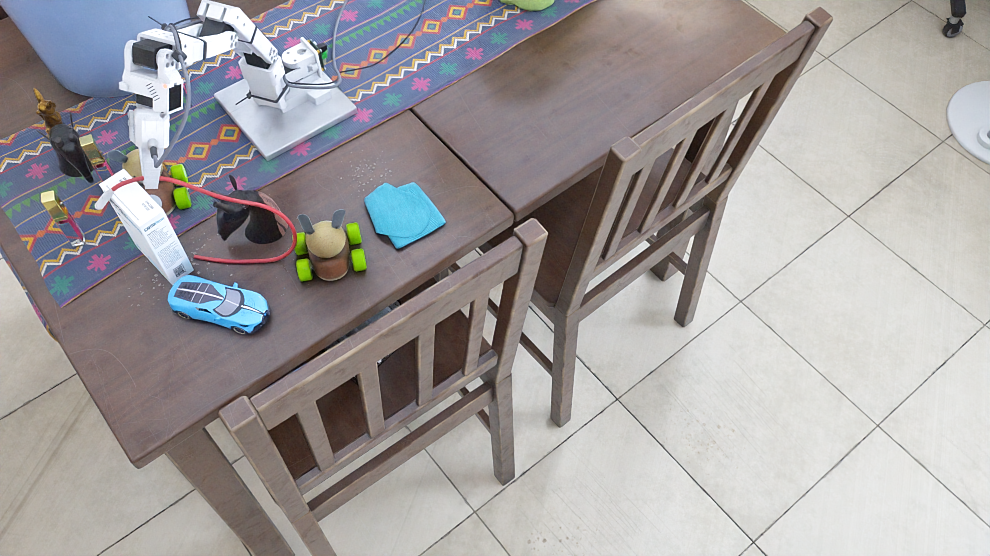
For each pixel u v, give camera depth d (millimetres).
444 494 1782
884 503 1782
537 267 1088
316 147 1300
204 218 1227
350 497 1395
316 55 1280
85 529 1736
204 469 1227
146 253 1159
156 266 1169
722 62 1410
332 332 1136
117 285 1169
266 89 1250
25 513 1752
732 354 1963
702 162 1373
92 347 1119
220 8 1080
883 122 2349
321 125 1306
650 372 1939
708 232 1705
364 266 1168
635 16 1467
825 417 1883
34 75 1378
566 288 1428
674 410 1888
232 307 1117
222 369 1104
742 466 1821
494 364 1350
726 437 1856
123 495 1774
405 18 1456
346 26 1444
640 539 1737
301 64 1281
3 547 1715
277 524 1745
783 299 2043
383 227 1209
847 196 2211
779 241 2133
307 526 1336
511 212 1244
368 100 1353
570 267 1371
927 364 1955
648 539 1737
